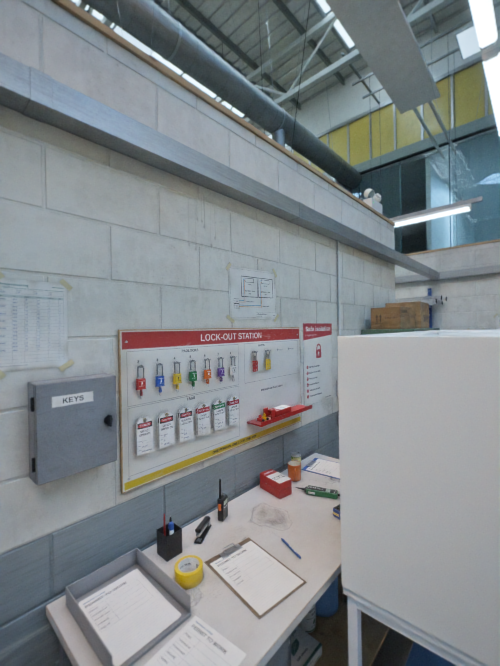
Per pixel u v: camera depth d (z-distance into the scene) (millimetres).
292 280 2207
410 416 964
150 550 1346
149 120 1411
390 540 1008
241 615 1033
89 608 1062
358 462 1072
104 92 1266
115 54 1301
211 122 1678
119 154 1309
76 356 1179
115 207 1294
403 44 4178
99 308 1243
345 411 1100
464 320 4810
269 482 1795
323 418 2499
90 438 1125
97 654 906
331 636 1668
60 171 1147
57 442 1049
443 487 910
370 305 3208
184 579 1140
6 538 1020
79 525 1181
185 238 1548
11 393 1034
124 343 1300
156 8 3935
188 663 886
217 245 1700
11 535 1029
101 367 1245
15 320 1041
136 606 1066
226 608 1059
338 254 2671
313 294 2410
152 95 1423
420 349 944
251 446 1879
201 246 1624
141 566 1241
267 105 5533
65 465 1066
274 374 2024
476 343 855
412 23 5689
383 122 8010
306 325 2324
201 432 1552
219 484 1546
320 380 2461
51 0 1134
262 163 1983
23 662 1049
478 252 4682
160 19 3980
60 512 1134
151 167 1416
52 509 1116
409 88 4953
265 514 1592
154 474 1393
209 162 1532
